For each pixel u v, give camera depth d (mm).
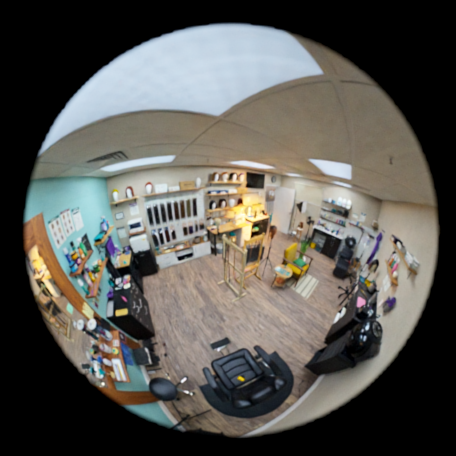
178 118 417
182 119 438
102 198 1378
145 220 2461
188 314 1795
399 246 443
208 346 1269
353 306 920
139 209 2281
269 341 1338
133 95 119
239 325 1667
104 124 171
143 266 2351
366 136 185
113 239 1786
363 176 809
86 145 204
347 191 2654
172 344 1180
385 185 555
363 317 599
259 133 678
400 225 547
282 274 2182
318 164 1230
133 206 2161
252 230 4336
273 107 321
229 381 534
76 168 337
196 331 1500
